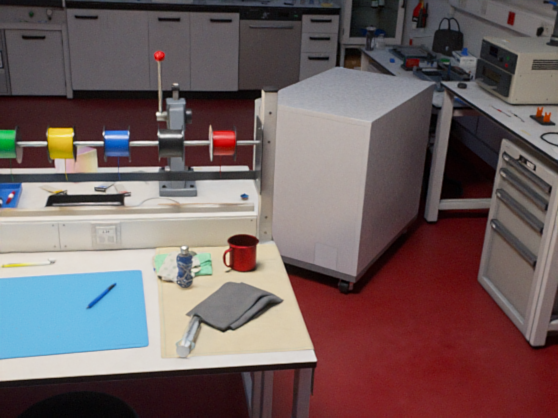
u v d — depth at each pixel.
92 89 6.898
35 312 1.808
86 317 1.798
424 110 4.100
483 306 3.754
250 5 6.808
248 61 7.035
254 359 1.675
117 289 1.929
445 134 4.434
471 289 3.912
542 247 3.322
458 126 5.996
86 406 1.966
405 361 3.275
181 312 1.843
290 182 3.696
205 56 6.948
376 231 3.829
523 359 3.335
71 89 6.902
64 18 6.631
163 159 5.547
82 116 6.458
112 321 1.787
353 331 3.479
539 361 3.327
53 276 1.977
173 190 2.514
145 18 6.720
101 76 6.864
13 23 6.588
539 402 3.054
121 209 2.168
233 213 2.174
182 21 6.784
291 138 3.606
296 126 3.570
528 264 3.498
